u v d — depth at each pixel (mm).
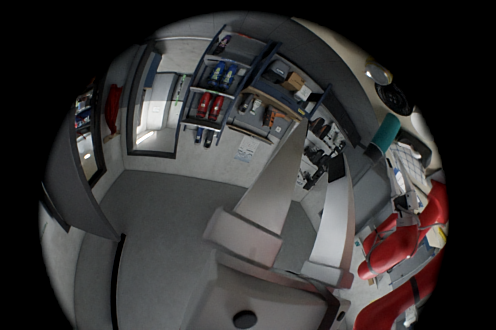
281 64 476
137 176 1461
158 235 1146
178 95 2324
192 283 1009
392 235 113
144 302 637
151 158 1483
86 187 194
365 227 1461
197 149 1635
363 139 1173
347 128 1102
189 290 948
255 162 2049
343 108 826
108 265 598
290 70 566
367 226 1427
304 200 3103
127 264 757
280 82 732
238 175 2226
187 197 1689
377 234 246
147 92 1420
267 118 1215
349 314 1168
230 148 1748
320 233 73
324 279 50
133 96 536
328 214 73
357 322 70
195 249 1265
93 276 386
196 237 1366
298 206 3066
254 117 1368
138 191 1324
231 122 1392
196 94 924
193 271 1096
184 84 2106
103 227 409
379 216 1187
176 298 834
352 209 59
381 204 1247
